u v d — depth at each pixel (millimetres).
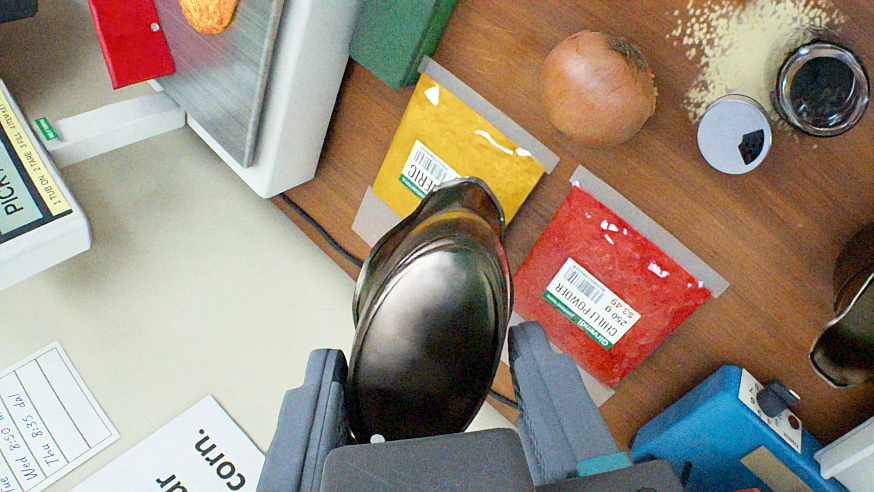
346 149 517
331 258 607
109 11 411
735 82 284
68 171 542
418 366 155
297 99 429
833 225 277
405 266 149
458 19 383
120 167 580
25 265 329
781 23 251
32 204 342
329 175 549
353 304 241
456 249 148
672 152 329
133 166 589
